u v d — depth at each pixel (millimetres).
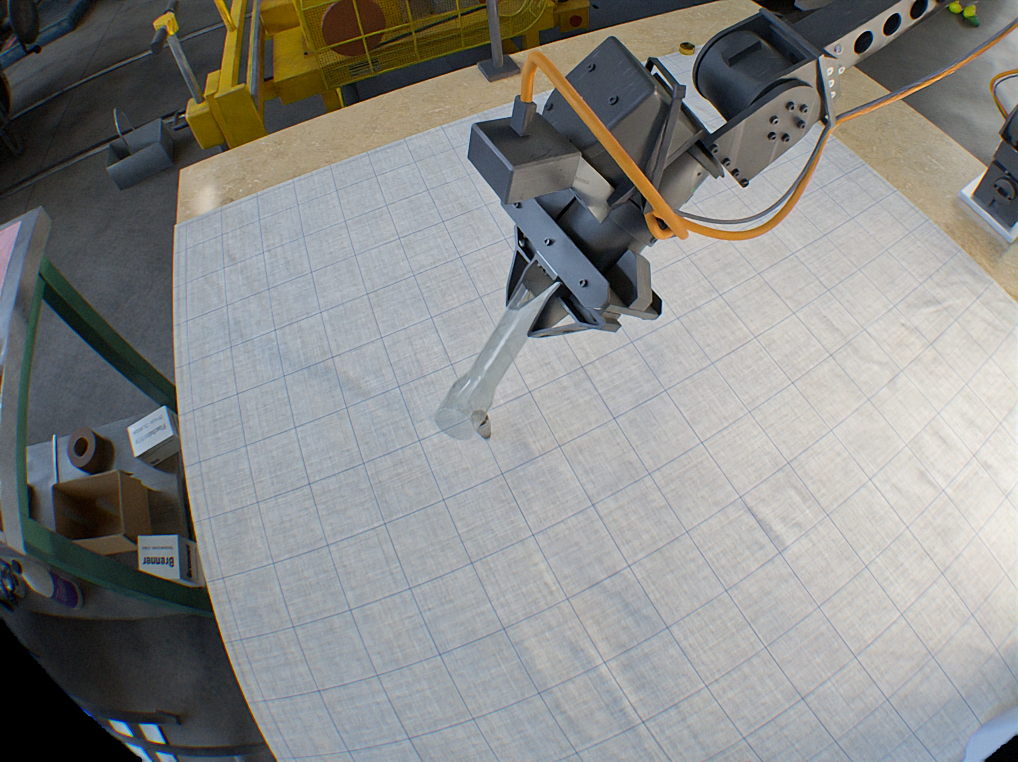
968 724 216
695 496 454
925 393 504
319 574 396
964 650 295
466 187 747
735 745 282
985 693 241
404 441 497
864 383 521
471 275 642
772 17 325
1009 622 298
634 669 344
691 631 365
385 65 1834
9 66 3186
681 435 498
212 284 629
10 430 436
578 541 429
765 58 311
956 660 290
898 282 612
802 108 307
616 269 344
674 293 618
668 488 461
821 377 531
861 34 340
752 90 304
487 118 855
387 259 660
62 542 457
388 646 355
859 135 817
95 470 955
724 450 484
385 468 476
